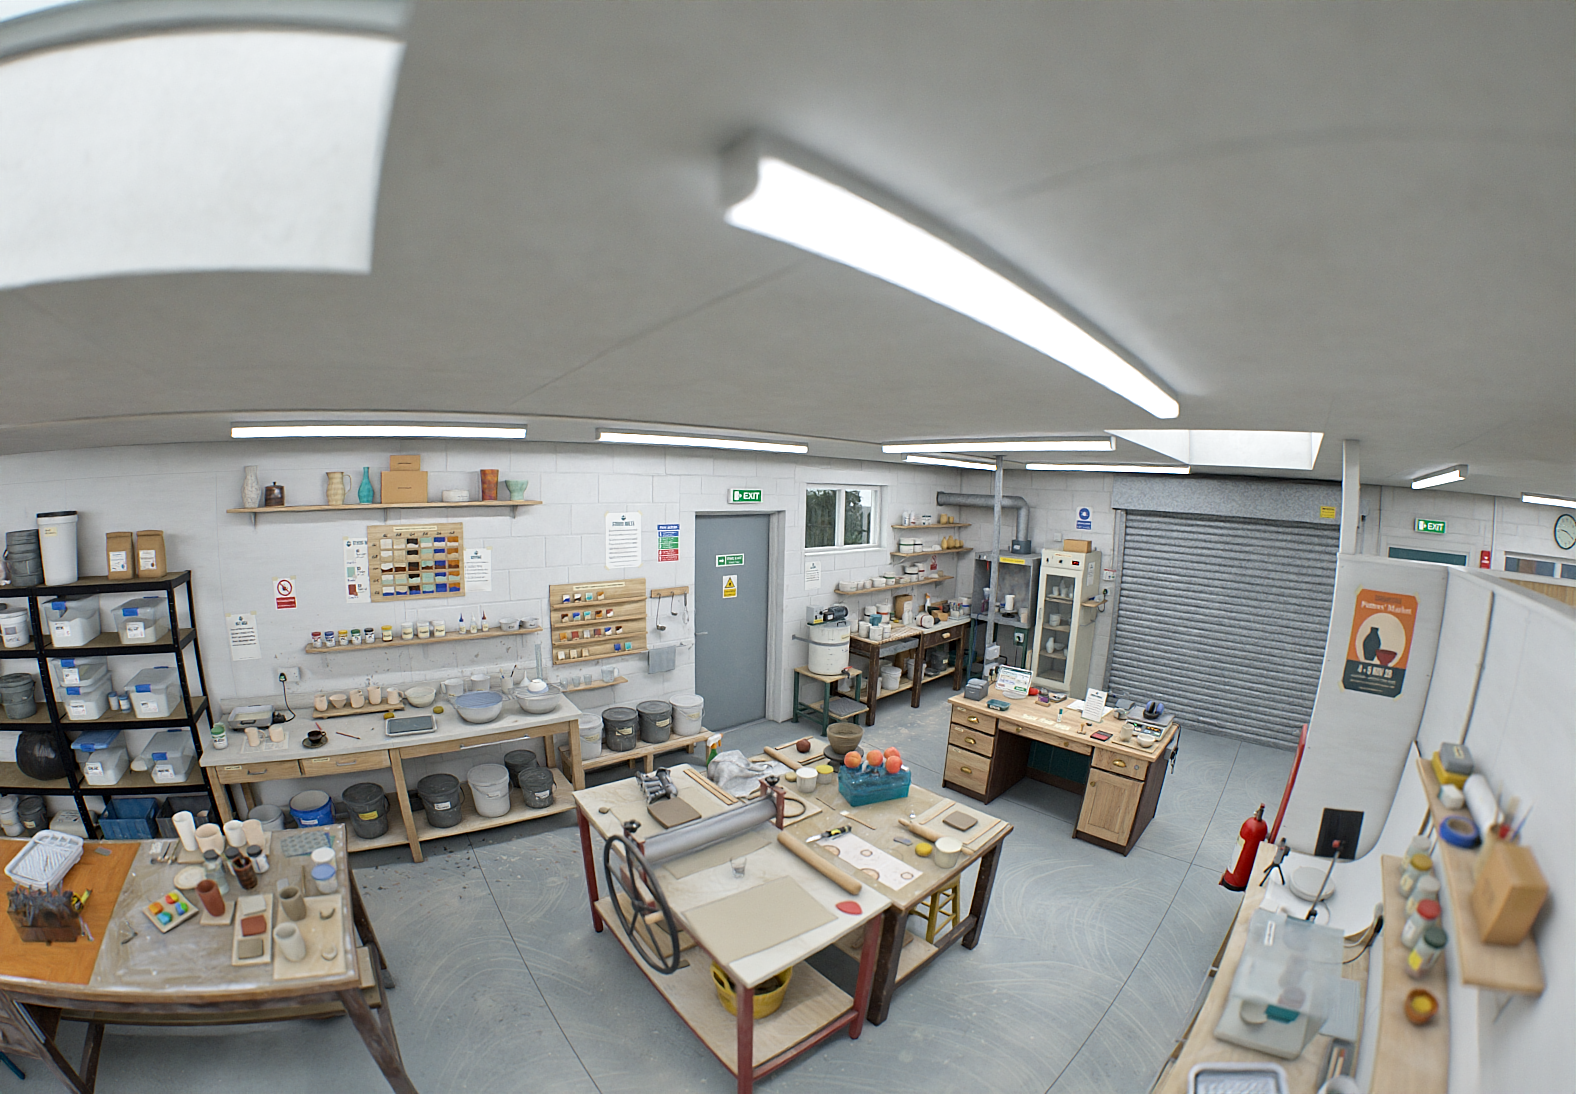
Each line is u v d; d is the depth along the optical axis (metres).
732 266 0.755
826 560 5.664
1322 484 3.680
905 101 0.362
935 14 0.258
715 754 2.850
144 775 1.936
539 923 2.475
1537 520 1.793
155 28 0.281
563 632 4.044
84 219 0.323
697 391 1.850
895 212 0.531
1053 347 0.843
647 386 1.748
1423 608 1.252
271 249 0.545
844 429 2.959
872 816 2.466
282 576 2.791
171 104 0.365
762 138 0.421
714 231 0.637
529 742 3.930
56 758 1.440
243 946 0.956
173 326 0.638
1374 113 0.181
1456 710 0.881
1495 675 0.650
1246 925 1.290
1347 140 0.226
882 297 0.867
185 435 2.013
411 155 0.392
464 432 2.535
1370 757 1.388
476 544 3.616
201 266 0.479
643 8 0.261
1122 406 1.645
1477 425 0.787
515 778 3.587
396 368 1.278
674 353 1.301
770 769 2.924
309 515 2.886
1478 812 0.479
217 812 2.154
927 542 6.688
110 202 0.347
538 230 0.602
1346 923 1.054
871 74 0.332
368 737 2.675
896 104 0.368
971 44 0.282
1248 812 3.067
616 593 4.292
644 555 4.435
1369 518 3.304
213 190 0.462
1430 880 0.587
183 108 0.382
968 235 0.604
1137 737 3.002
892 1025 1.901
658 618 4.557
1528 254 0.173
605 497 4.191
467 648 3.616
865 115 0.388
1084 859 2.984
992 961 2.239
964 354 1.205
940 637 5.988
